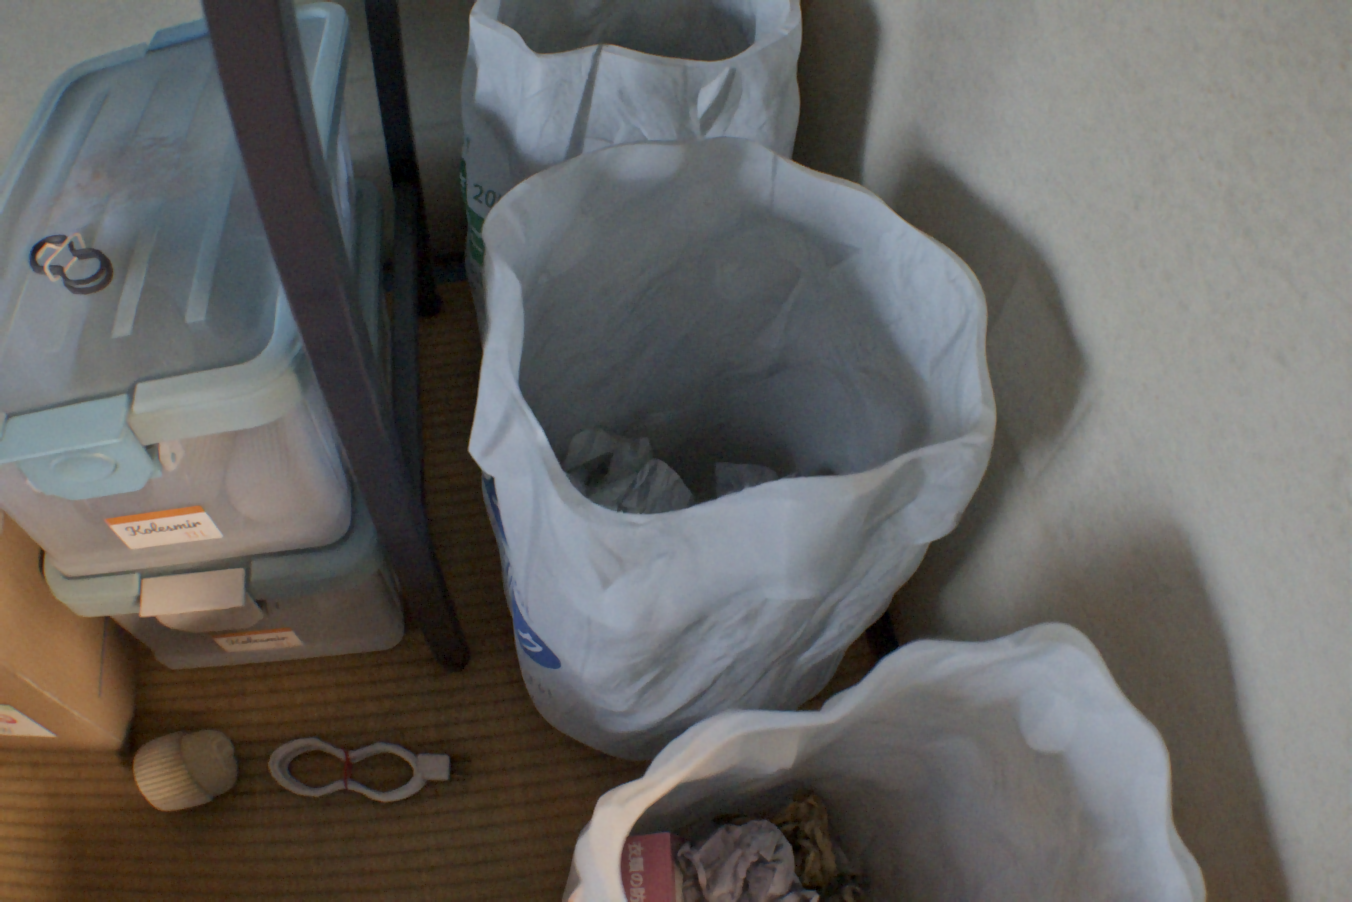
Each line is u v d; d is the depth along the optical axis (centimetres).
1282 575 30.4
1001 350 53.1
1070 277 44.4
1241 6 26.7
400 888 61.7
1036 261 47.5
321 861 62.0
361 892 61.0
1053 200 44.6
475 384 89.9
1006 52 45.6
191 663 67.7
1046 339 47.8
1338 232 24.9
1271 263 29.1
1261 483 31.6
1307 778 28.2
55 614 54.9
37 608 52.2
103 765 63.1
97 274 41.8
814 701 73.9
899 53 58.9
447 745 69.1
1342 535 26.7
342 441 43.1
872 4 61.2
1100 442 43.8
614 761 69.7
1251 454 32.1
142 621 66.2
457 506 81.8
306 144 28.2
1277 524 30.7
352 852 62.8
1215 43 29.0
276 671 70.8
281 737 67.5
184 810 62.4
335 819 64.2
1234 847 32.7
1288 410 29.4
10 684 48.4
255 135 27.0
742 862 50.5
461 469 84.1
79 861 57.5
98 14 60.4
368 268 70.2
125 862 58.6
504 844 64.8
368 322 66.9
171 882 58.5
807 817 59.3
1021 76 44.8
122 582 52.4
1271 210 28.5
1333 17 21.9
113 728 61.3
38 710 53.2
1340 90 22.8
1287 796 29.4
